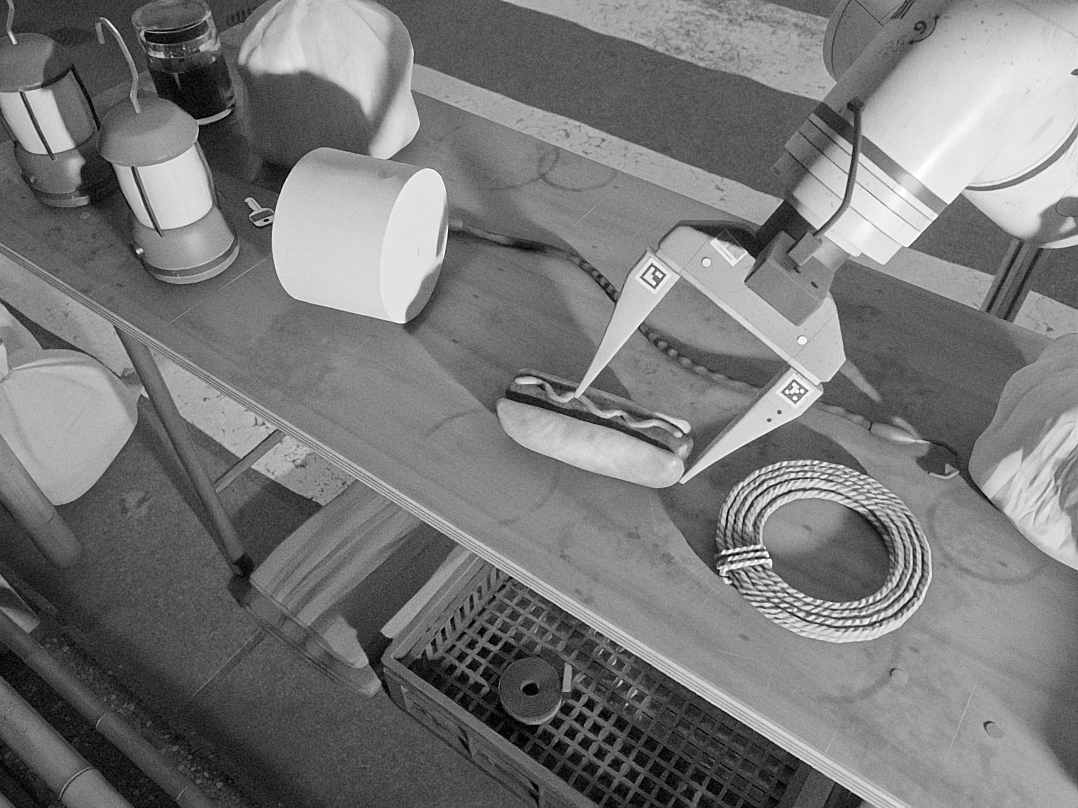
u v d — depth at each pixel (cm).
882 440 69.8
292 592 131.4
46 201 90.0
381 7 89.0
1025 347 76.5
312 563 134.5
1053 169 54.5
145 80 107.3
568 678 125.8
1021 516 62.1
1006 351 76.2
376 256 69.5
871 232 53.0
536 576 62.1
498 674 129.4
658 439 64.5
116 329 102.4
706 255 58.8
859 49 67.7
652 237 86.7
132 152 72.6
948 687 56.5
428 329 78.4
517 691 125.3
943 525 64.5
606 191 91.8
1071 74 49.7
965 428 70.5
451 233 87.4
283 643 132.5
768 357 75.9
